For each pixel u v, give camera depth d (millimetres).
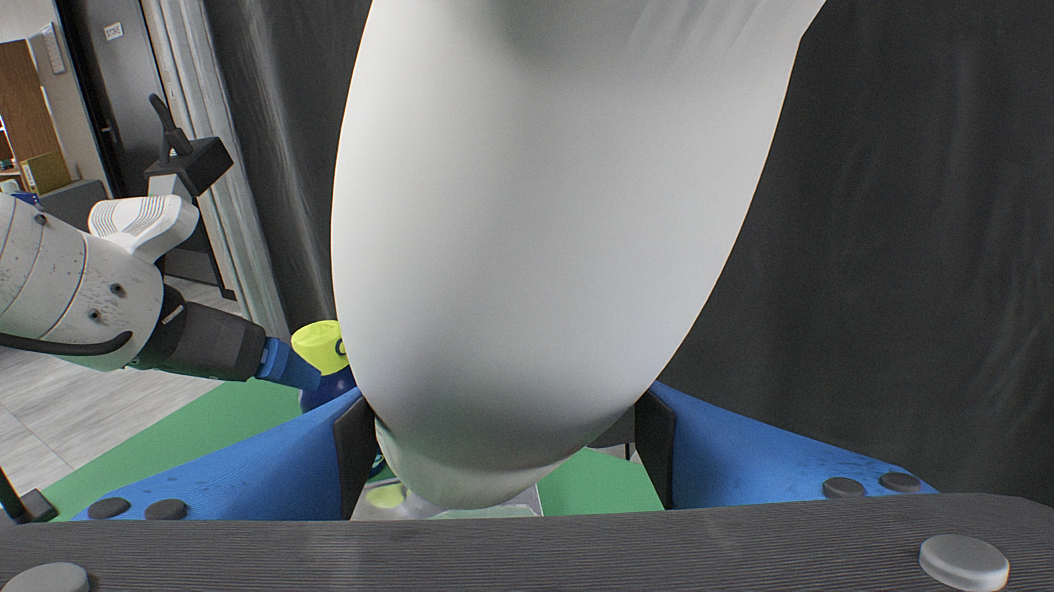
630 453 1315
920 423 401
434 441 109
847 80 350
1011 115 300
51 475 1954
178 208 337
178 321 358
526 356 73
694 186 55
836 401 434
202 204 3078
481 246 60
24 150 3664
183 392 2406
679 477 101
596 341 72
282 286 795
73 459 2034
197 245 3451
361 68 62
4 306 262
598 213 54
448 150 54
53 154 3637
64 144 3834
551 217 55
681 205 56
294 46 591
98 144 3498
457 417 93
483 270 63
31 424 2293
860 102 347
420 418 101
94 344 304
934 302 364
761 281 439
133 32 2928
